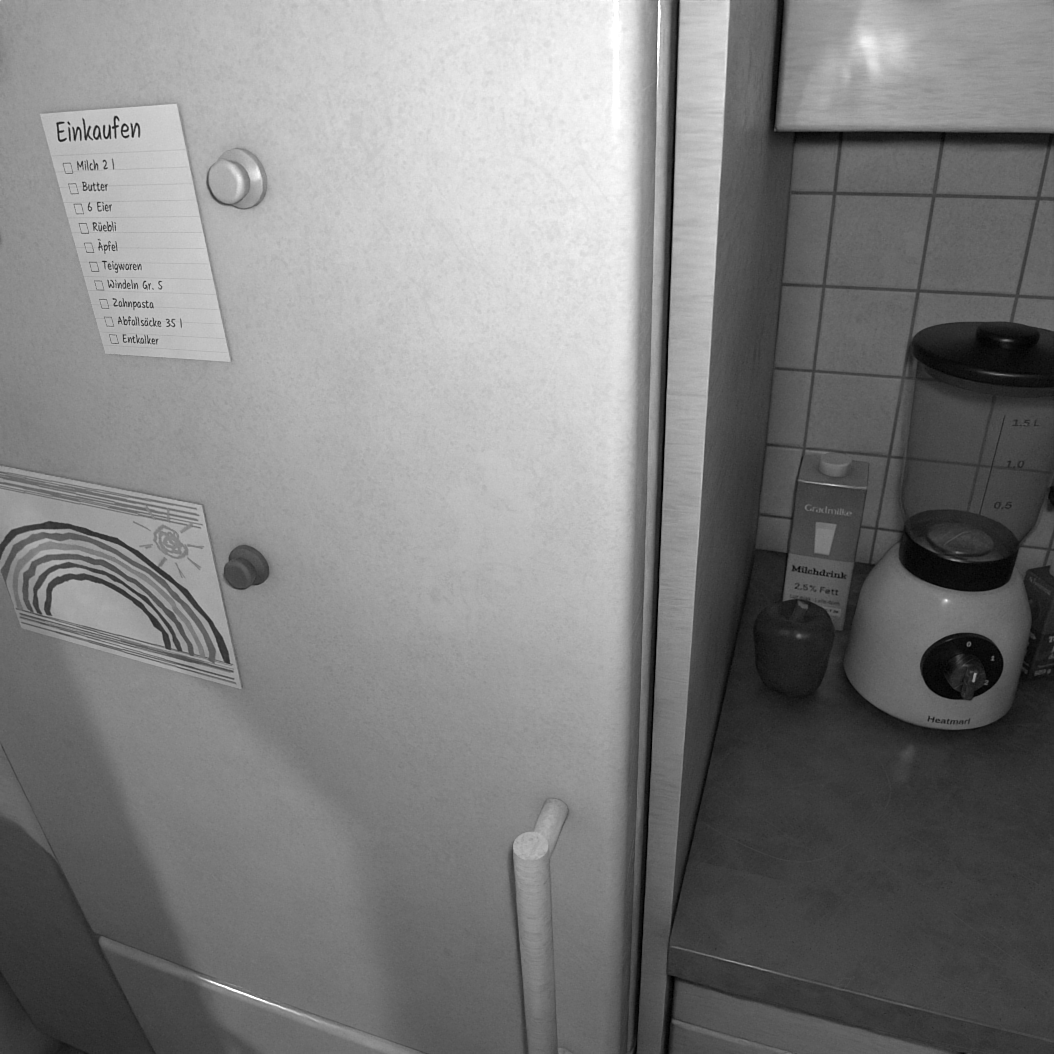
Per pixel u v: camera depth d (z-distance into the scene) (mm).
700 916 660
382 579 507
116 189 435
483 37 342
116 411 514
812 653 831
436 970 704
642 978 704
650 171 374
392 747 580
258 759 641
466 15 340
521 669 505
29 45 412
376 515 485
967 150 837
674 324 429
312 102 379
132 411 510
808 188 904
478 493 454
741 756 808
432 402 436
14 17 407
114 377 501
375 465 468
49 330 501
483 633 501
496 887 619
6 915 1173
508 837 586
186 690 629
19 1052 1395
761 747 817
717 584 644
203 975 884
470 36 344
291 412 469
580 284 380
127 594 595
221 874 748
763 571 1088
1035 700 852
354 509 488
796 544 937
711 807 756
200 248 435
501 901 625
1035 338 679
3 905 1158
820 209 910
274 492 502
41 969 1231
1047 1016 572
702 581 534
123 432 521
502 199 373
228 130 400
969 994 590
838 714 851
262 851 704
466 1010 721
